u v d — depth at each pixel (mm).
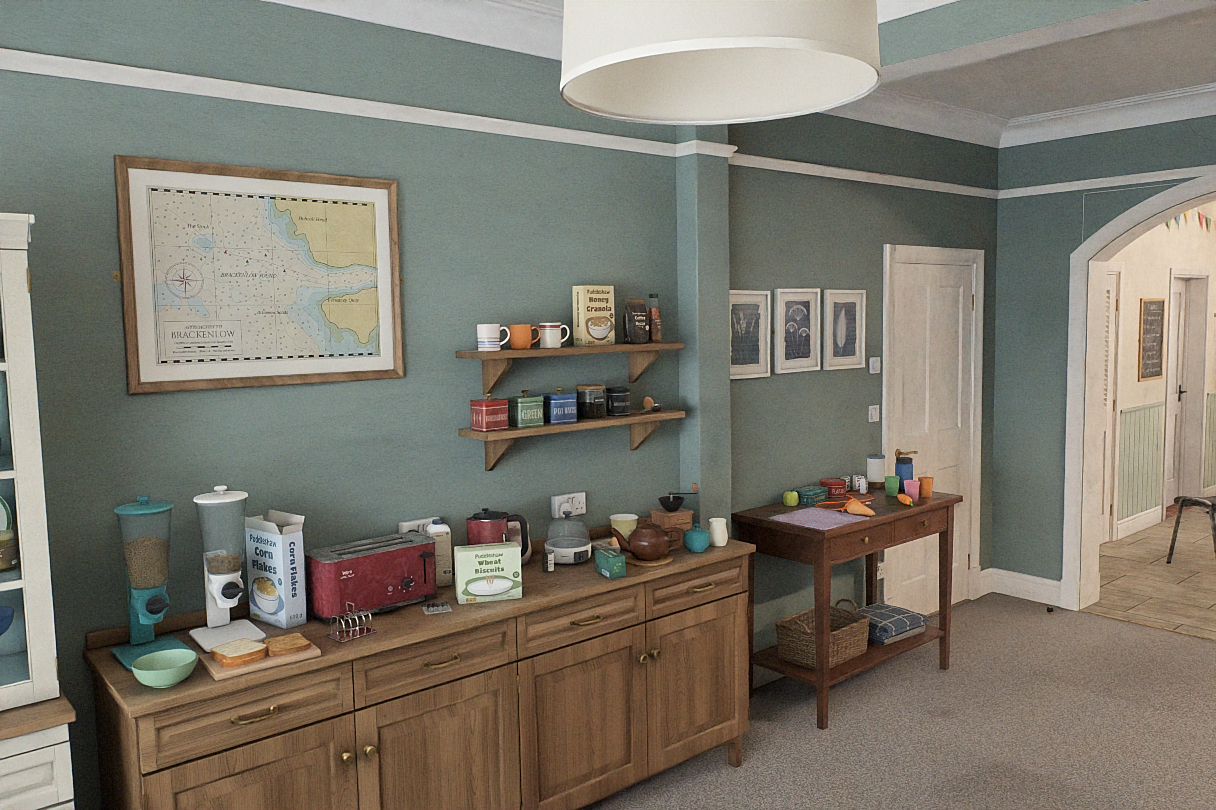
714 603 3487
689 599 3399
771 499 4472
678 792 3491
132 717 2181
